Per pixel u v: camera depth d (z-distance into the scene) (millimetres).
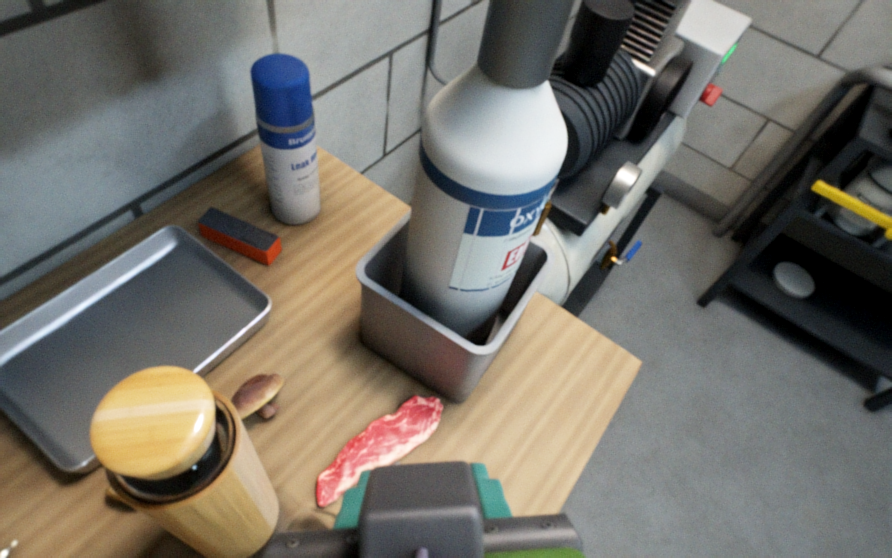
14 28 419
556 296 980
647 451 1482
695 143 1930
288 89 500
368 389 545
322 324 579
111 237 601
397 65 894
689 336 1733
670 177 2067
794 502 1462
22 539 427
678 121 1234
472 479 156
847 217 1364
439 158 349
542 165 345
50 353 512
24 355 508
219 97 623
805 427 1604
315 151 587
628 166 827
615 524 1354
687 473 1462
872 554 1412
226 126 658
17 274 539
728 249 1994
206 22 554
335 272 621
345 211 676
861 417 1655
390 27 818
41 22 432
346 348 567
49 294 550
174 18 522
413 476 158
